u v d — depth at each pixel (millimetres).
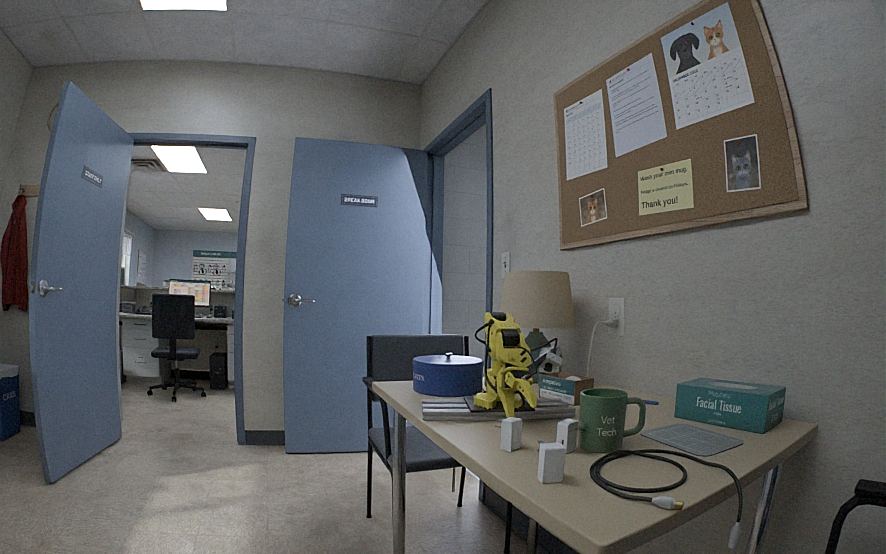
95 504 1350
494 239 2002
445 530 1652
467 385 1103
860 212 531
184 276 9728
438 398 1072
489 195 2036
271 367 2678
